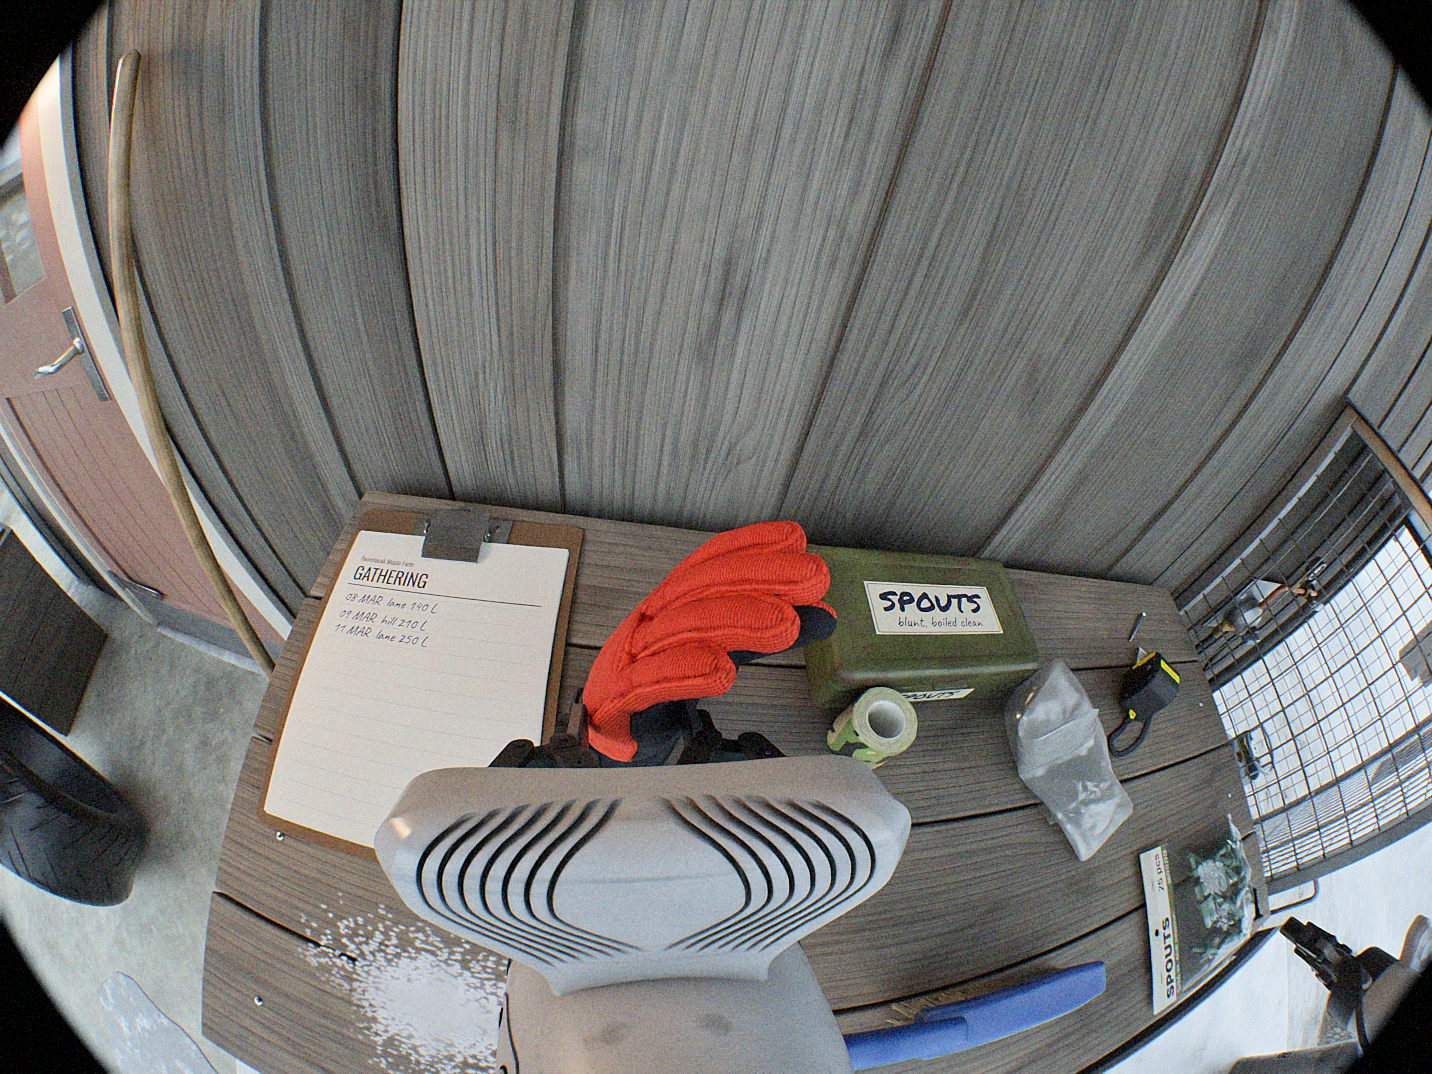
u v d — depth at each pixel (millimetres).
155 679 730
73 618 540
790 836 67
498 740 293
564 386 373
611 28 174
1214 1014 172
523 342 333
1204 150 168
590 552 420
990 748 356
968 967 230
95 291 165
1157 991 182
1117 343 317
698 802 67
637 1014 53
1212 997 191
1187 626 737
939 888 273
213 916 134
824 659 345
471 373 358
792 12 168
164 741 646
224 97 123
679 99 214
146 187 139
